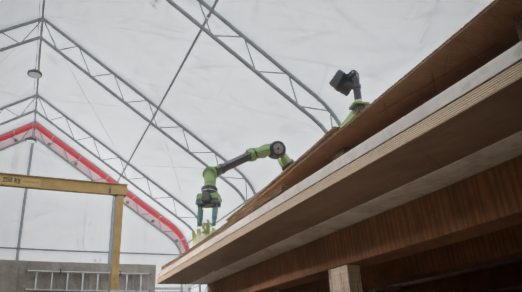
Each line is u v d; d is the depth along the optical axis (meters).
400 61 6.989
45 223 14.752
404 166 0.830
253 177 11.384
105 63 11.117
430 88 0.792
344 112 8.251
